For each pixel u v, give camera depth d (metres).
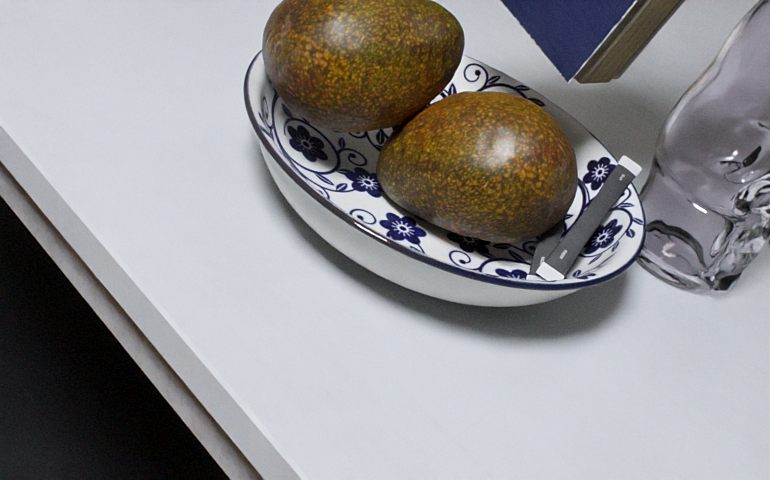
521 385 0.464
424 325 0.473
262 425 0.391
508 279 0.436
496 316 0.498
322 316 0.452
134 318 0.434
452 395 0.442
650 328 0.538
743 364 0.544
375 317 0.464
